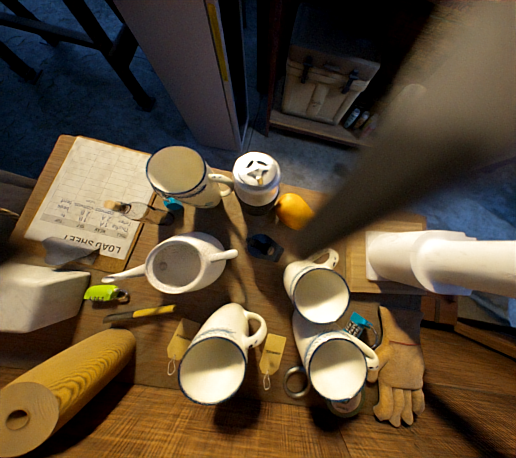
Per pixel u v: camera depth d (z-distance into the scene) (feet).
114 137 3.502
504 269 0.403
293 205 0.696
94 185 0.813
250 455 0.566
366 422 0.764
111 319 0.707
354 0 2.303
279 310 0.825
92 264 0.764
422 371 0.774
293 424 0.693
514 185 4.331
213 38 1.649
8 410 0.446
